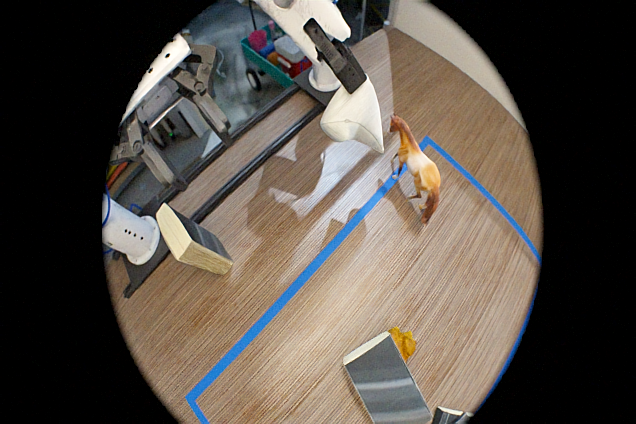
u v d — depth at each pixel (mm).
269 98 1856
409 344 382
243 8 2574
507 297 447
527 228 501
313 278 483
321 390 408
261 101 1848
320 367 423
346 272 485
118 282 489
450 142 597
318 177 569
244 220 536
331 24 165
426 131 611
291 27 163
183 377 417
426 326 440
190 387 410
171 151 1714
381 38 779
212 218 541
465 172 561
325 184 562
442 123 621
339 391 407
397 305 458
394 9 727
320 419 390
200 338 446
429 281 471
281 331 449
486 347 415
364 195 547
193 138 1746
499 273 468
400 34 791
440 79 692
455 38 643
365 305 460
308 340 441
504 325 427
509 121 630
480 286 461
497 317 435
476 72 669
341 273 485
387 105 649
